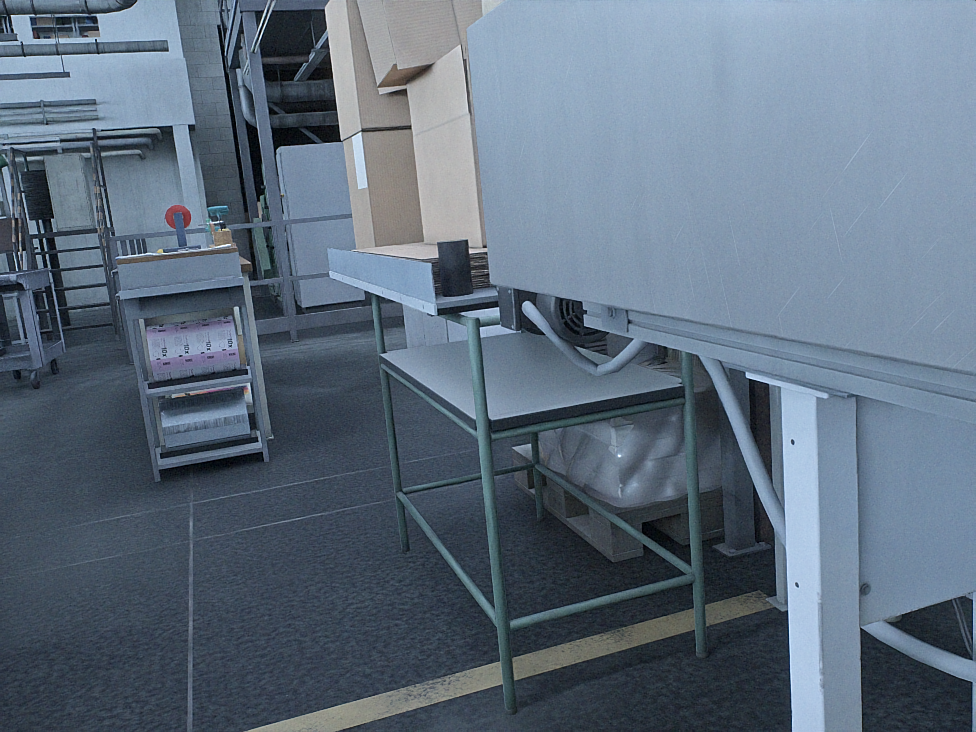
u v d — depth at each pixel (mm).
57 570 2772
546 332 1409
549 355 2256
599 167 773
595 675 1880
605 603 1804
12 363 6167
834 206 498
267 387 5472
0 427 5040
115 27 12519
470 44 1050
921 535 873
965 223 416
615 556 2433
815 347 758
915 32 427
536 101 885
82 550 2929
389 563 2578
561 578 2368
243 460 3846
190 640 2216
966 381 610
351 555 2665
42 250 9646
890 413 837
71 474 3887
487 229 1093
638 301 741
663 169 670
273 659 2081
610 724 1703
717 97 590
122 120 11470
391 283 1985
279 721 1821
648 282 719
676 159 650
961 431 871
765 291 571
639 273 732
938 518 878
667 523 2571
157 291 3424
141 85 11484
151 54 12725
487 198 1075
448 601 2295
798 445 825
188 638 2227
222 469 3736
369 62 2496
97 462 4051
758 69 544
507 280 1050
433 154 2195
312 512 3086
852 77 470
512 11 910
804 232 526
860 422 826
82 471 3920
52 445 4473
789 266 544
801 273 534
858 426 826
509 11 917
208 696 1945
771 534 2449
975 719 990
